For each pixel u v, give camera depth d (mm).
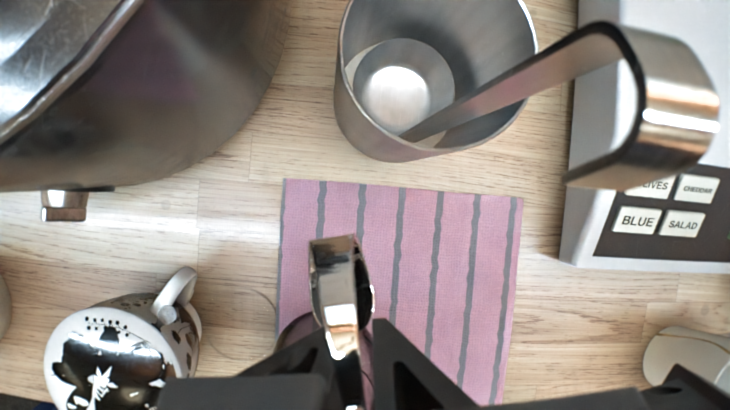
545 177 371
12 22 100
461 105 150
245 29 210
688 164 62
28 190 201
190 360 277
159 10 128
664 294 387
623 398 65
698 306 392
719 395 102
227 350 358
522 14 214
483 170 366
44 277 342
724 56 298
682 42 64
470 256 368
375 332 117
